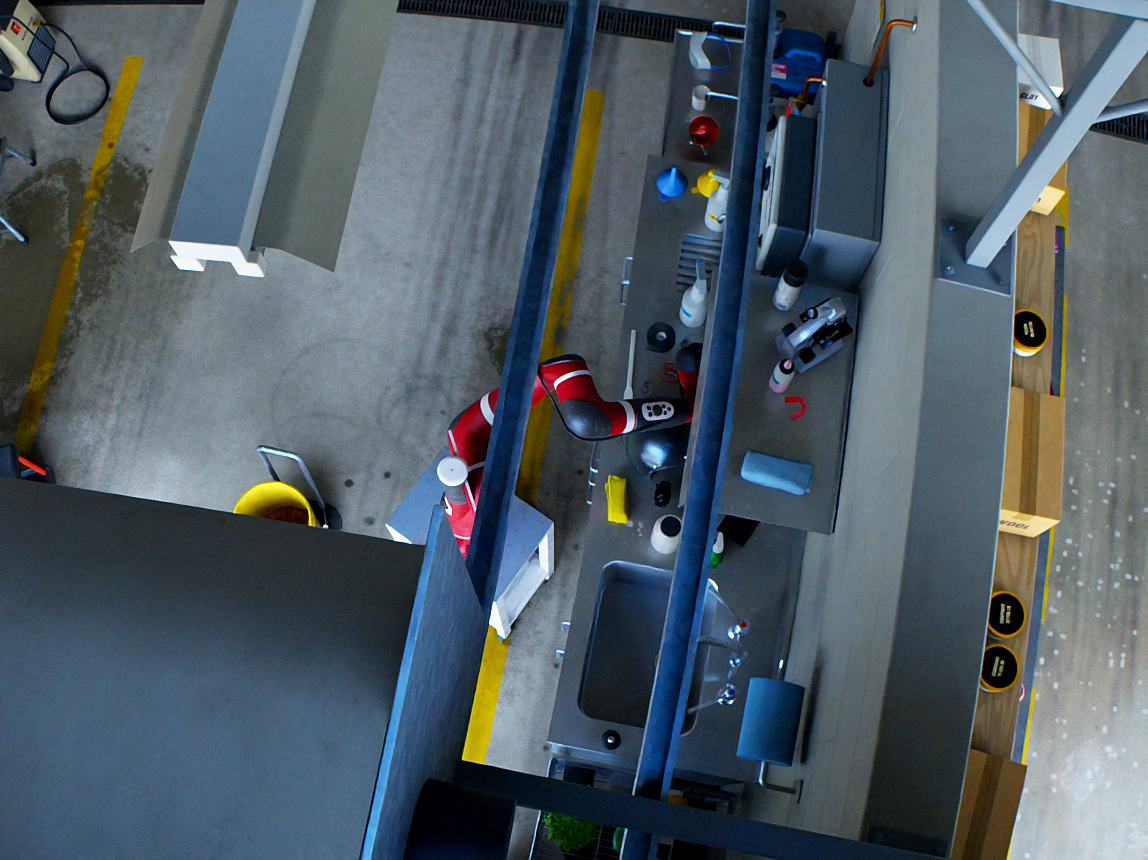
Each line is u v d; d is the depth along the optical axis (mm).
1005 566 2524
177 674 918
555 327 4616
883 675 2212
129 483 4901
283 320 4842
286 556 1041
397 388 4717
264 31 1702
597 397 3069
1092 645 4078
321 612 980
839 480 2976
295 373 4808
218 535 1065
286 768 887
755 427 3062
